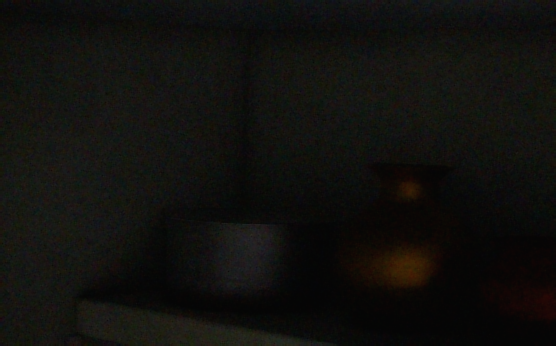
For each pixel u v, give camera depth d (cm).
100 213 279.1
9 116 262.2
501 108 264.6
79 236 275.7
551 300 221.9
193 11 243.1
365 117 285.8
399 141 280.3
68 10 253.8
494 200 265.9
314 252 268.7
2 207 262.3
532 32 260.0
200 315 257.9
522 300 223.6
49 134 269.1
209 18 264.6
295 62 297.8
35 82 266.0
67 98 271.7
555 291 221.9
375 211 249.5
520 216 262.2
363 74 286.0
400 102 280.0
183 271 267.5
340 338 238.6
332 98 291.4
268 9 229.8
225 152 302.9
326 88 292.4
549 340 224.0
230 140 303.7
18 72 263.1
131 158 284.1
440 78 273.6
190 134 295.3
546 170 258.4
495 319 227.5
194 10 240.0
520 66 261.8
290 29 298.1
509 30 263.3
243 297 262.8
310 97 295.2
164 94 289.4
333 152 291.4
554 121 257.2
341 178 290.1
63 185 272.2
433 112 274.8
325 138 292.7
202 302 264.8
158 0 216.5
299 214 280.5
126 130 282.7
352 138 288.0
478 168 268.1
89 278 278.1
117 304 268.1
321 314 264.0
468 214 269.7
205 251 264.0
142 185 286.6
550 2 191.5
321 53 293.1
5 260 263.5
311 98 295.1
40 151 267.8
